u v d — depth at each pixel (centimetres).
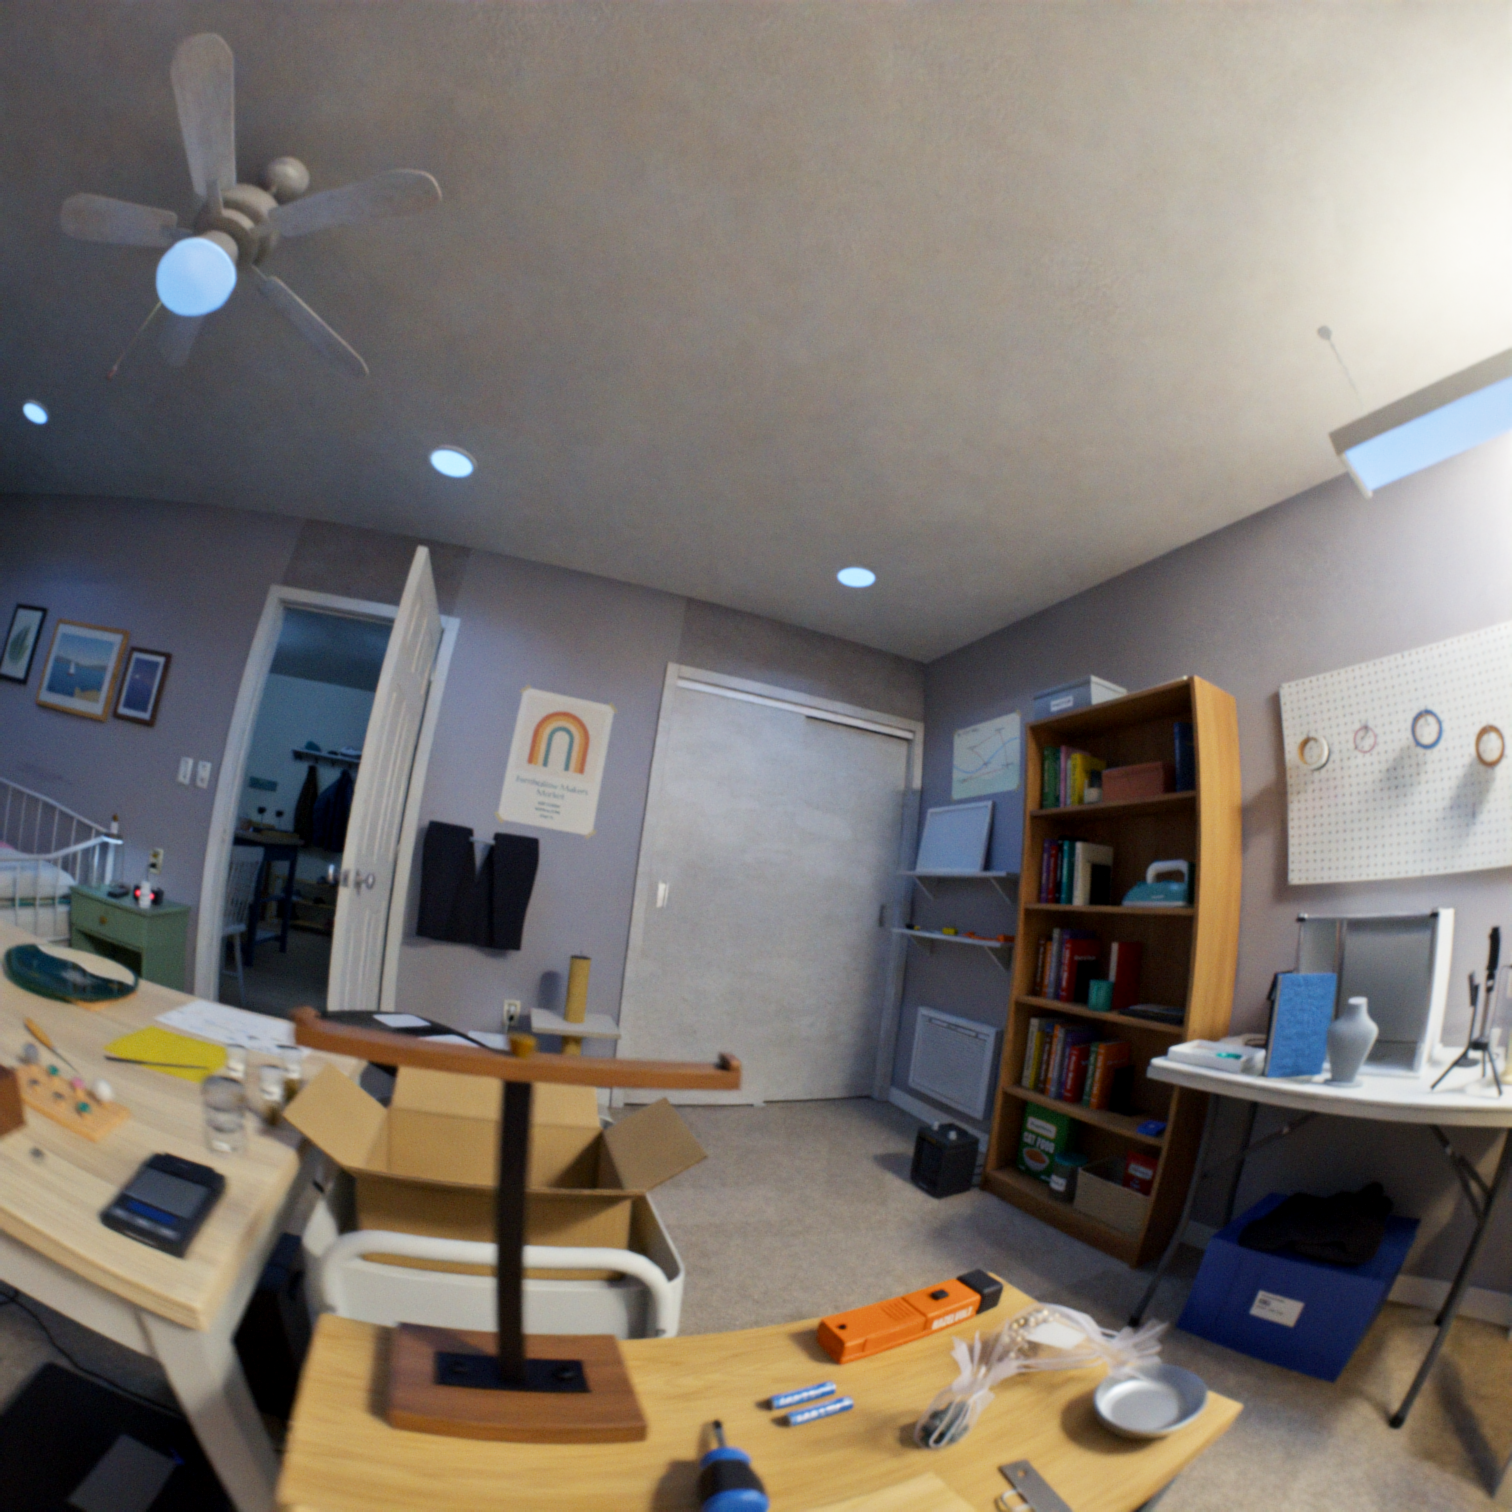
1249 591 163.9
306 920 507.5
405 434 184.3
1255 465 140.5
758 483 205.6
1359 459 79.9
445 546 262.4
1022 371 136.1
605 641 284.0
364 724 555.8
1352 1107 68.7
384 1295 32.6
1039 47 49.3
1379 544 115.7
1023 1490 14.3
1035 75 56.2
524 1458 16.9
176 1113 38.6
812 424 172.3
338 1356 20.0
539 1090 70.3
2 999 34.5
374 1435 14.7
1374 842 113.3
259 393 152.7
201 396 146.8
